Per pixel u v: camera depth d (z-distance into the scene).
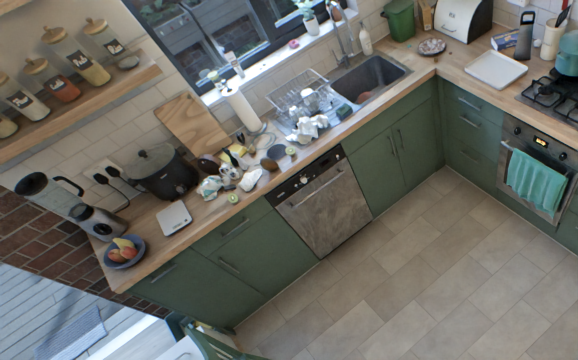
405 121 2.101
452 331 2.179
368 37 1.985
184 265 1.738
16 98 1.210
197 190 1.710
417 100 2.051
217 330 2.358
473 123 2.018
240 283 2.086
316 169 1.874
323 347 2.258
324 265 2.549
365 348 2.213
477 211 2.568
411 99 2.013
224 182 1.754
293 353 2.269
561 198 1.870
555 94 1.678
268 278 2.225
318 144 1.780
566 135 1.562
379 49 2.089
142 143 1.672
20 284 2.915
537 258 2.323
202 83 1.769
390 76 2.110
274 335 2.349
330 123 1.848
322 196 2.044
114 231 1.643
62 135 1.461
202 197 1.727
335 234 2.366
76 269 1.865
